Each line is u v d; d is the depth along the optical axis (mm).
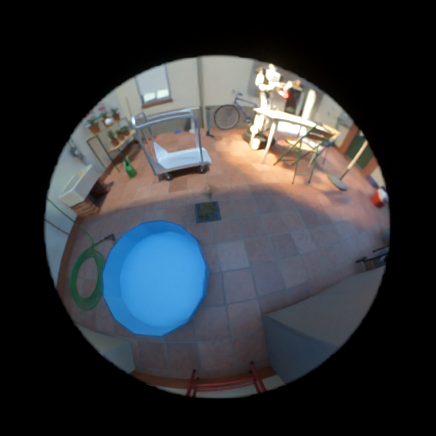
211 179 1402
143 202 1232
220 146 1938
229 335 622
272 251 928
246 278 825
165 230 1002
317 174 1579
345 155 2564
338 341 139
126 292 740
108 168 1647
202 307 725
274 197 1246
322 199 1261
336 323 220
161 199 1244
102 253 907
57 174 649
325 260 859
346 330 158
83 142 953
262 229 1036
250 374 407
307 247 934
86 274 779
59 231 737
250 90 1840
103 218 1132
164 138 2365
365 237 952
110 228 1056
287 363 309
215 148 1890
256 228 1042
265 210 1148
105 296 561
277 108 969
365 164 1888
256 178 1419
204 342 597
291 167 1616
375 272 364
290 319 426
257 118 1400
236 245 963
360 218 1112
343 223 1067
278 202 1208
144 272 833
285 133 2718
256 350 554
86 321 544
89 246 937
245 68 1326
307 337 245
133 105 1688
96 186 1199
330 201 1252
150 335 463
